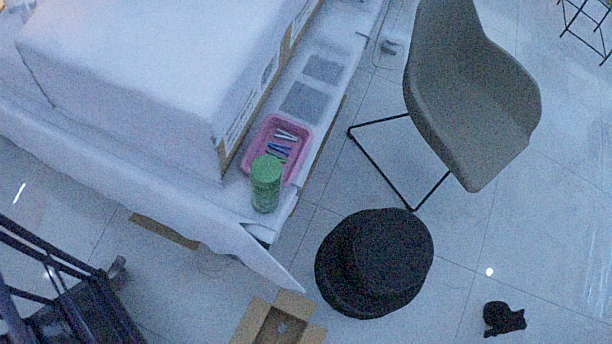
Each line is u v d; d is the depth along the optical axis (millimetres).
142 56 784
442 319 1692
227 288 1676
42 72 892
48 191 1756
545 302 1747
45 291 1575
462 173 1346
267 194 892
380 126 2041
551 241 1878
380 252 1350
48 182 1773
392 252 1353
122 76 764
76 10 825
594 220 1951
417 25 1310
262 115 1138
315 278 1707
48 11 822
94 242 1691
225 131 866
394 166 1961
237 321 1627
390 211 1409
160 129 892
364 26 1303
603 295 1772
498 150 1534
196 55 793
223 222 998
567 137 2151
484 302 1734
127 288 1631
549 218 1929
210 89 764
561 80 2333
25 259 1616
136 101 799
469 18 1467
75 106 1002
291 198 1058
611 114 2297
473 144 1535
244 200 1040
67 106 1041
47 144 1079
